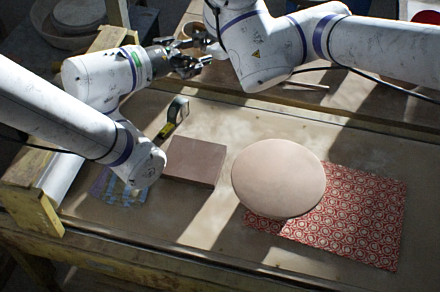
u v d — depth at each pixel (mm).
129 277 1179
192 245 1126
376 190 1230
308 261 1104
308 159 1198
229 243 1131
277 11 3114
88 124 765
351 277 1079
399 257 1112
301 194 1130
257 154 1206
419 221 1176
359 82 1559
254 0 802
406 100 1508
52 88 695
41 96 661
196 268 1101
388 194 1222
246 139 1342
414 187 1243
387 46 656
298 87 1539
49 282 1515
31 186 1000
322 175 1167
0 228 1169
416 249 1126
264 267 1095
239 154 1206
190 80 1554
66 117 714
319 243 1129
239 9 801
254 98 1538
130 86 955
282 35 812
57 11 2062
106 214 1178
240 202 1206
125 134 877
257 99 1538
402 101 1505
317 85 1524
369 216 1179
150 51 989
